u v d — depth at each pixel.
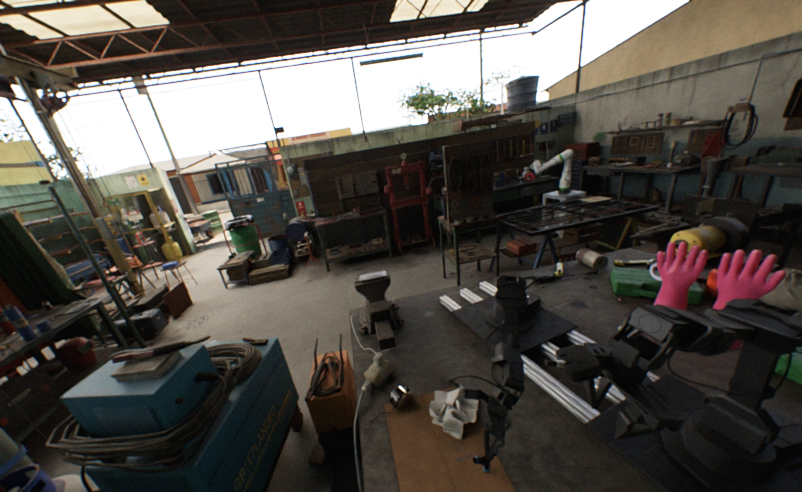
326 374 1.643
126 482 1.088
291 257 5.324
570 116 5.958
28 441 2.262
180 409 1.013
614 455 0.726
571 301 1.366
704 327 0.376
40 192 5.390
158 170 6.571
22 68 2.870
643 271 1.389
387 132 7.017
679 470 0.640
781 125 3.331
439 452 0.800
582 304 1.330
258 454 1.396
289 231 5.080
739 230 1.486
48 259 2.927
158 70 6.161
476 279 3.589
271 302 3.919
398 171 4.549
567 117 5.958
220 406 1.015
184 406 1.031
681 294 1.050
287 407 1.733
